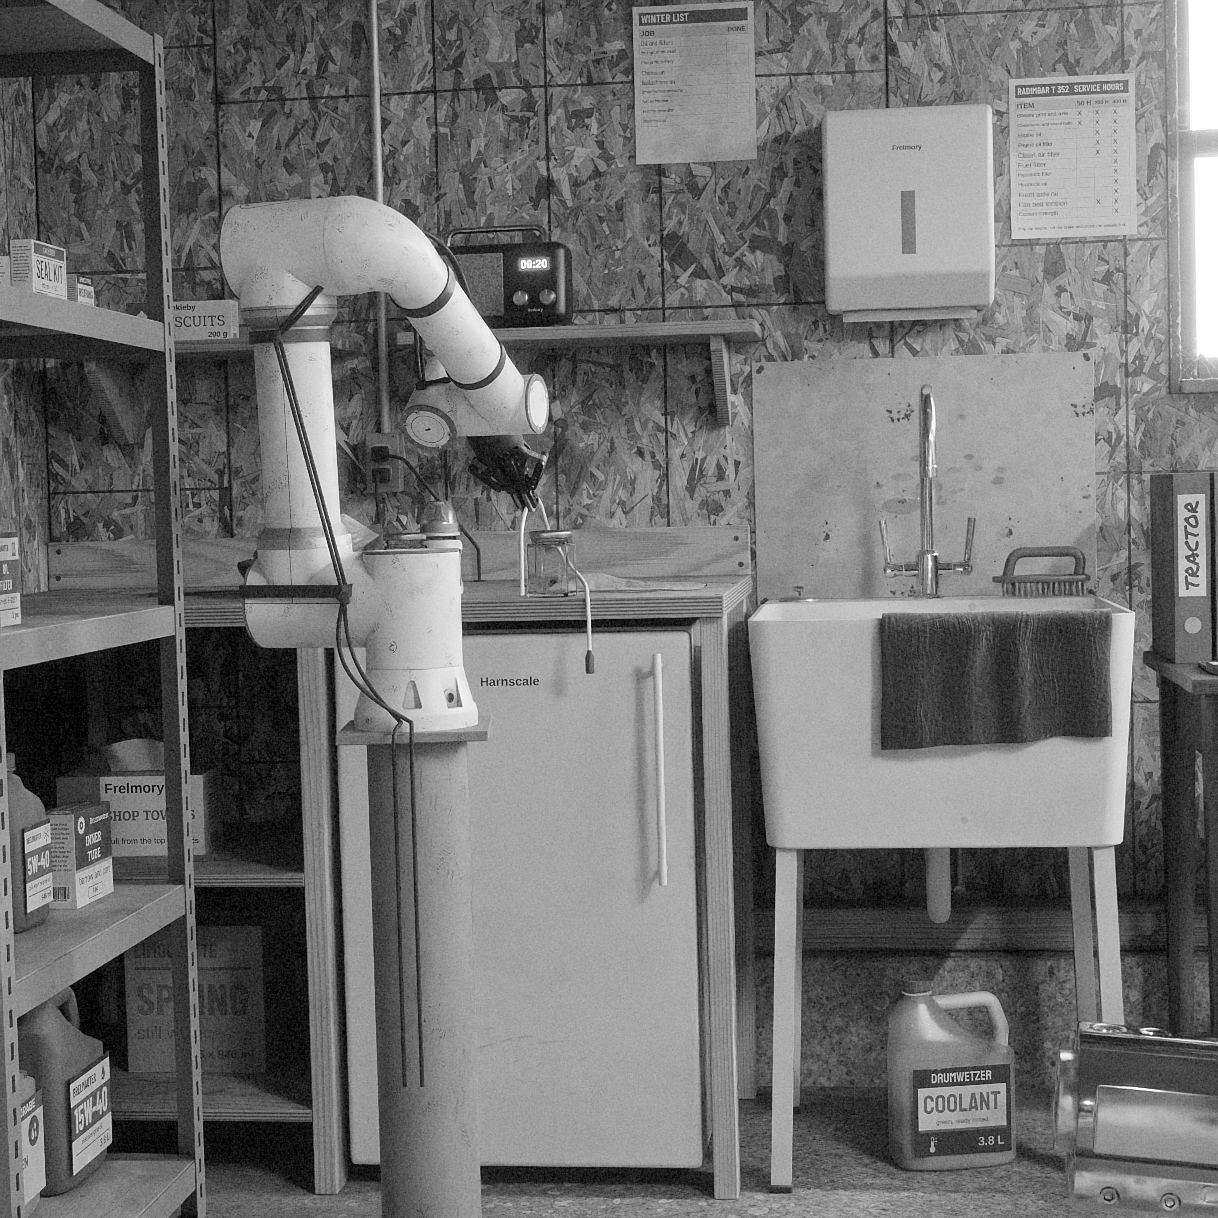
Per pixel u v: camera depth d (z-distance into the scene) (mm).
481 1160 3224
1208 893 3149
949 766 3106
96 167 3952
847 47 3776
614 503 3868
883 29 3767
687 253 3829
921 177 3643
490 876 3199
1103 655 3045
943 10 3752
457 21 3856
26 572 3883
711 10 3799
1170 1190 2366
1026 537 3779
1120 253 3738
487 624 3384
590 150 3840
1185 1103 2378
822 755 3127
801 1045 3760
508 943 3201
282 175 3910
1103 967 3117
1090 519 3764
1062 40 3731
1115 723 3073
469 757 3193
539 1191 3229
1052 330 3759
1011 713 3061
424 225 3883
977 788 3105
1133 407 3749
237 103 3913
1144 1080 2390
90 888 2960
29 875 2755
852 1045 3749
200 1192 3116
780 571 3835
